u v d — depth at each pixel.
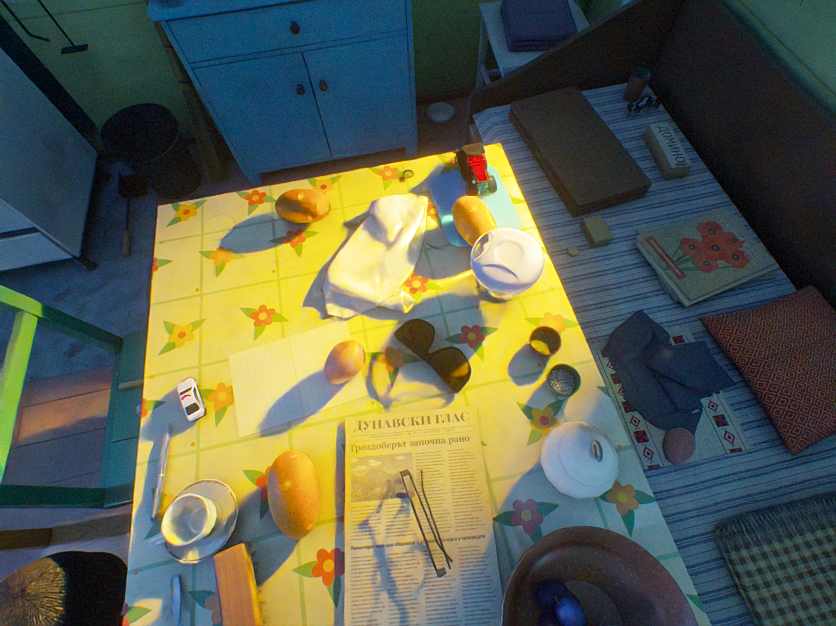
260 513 0.624
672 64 1.419
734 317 1.002
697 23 1.292
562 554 0.570
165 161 1.708
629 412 0.969
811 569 0.802
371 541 0.596
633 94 1.416
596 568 0.567
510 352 0.727
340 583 0.581
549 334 0.726
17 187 1.407
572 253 1.163
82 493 0.878
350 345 0.679
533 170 1.316
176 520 0.595
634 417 0.964
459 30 1.869
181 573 0.592
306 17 1.362
